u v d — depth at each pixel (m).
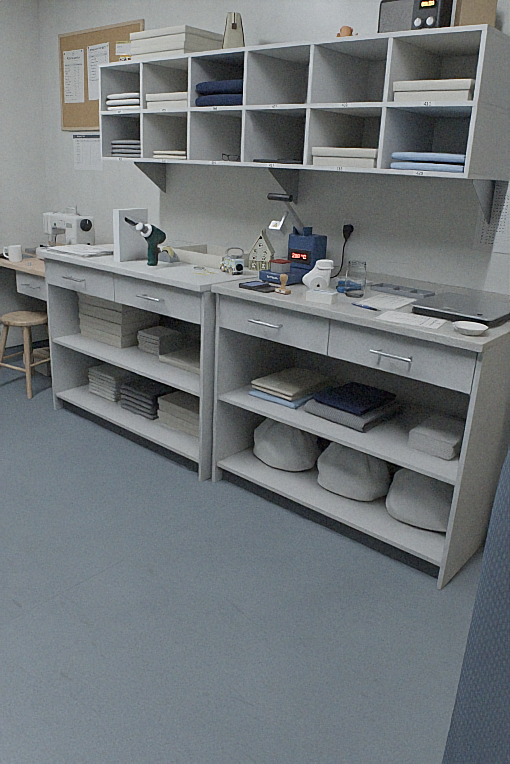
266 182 2.932
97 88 3.553
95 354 3.131
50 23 3.724
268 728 1.570
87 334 3.417
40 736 1.511
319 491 2.556
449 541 2.067
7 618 1.904
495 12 1.997
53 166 4.028
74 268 3.065
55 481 2.734
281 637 1.887
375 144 2.516
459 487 1.998
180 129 3.005
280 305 2.276
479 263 2.359
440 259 2.458
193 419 2.987
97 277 2.956
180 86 2.937
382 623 1.963
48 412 3.464
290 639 1.880
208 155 2.766
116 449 3.064
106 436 3.201
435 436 2.176
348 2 2.455
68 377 3.515
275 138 2.608
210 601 2.031
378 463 2.458
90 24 3.488
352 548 2.352
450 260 2.432
